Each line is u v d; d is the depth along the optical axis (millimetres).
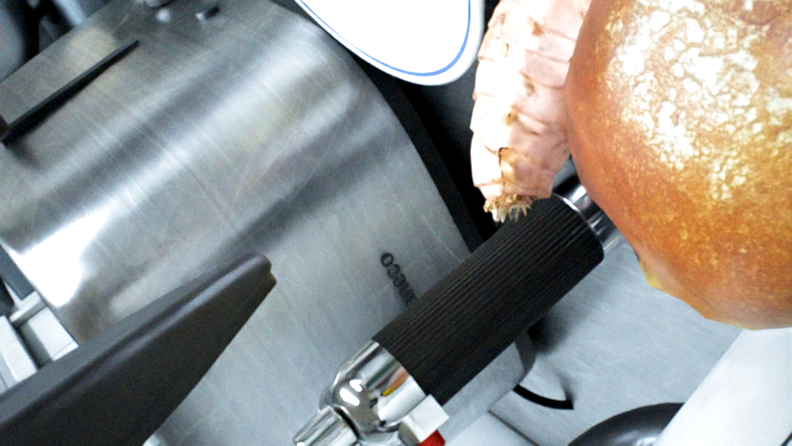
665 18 176
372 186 505
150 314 77
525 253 373
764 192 171
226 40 526
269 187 483
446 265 542
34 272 473
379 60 463
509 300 368
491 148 236
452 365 360
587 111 195
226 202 477
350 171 498
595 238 380
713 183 176
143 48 563
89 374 66
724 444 231
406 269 529
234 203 478
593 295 502
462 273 374
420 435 355
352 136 496
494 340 367
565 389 632
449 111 495
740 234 179
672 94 176
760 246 178
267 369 506
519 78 231
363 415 353
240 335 492
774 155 167
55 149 517
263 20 527
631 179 190
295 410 522
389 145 504
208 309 76
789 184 168
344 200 499
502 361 588
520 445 780
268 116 487
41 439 62
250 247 483
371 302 524
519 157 235
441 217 531
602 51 188
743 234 178
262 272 81
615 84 185
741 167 171
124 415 67
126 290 466
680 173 180
